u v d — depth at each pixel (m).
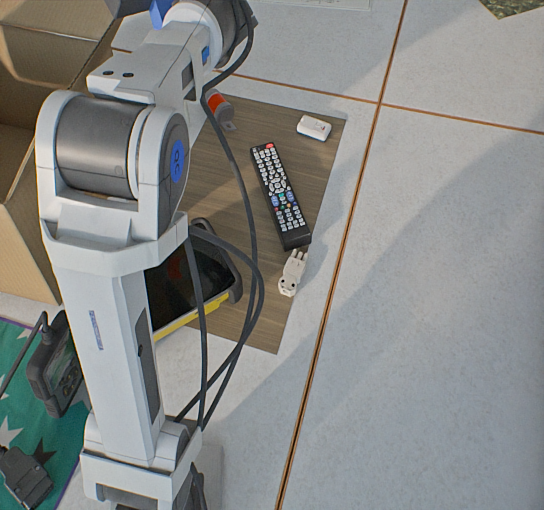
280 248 0.845
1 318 0.791
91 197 0.375
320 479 0.650
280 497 0.648
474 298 0.783
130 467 0.482
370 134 0.984
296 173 0.934
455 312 0.771
